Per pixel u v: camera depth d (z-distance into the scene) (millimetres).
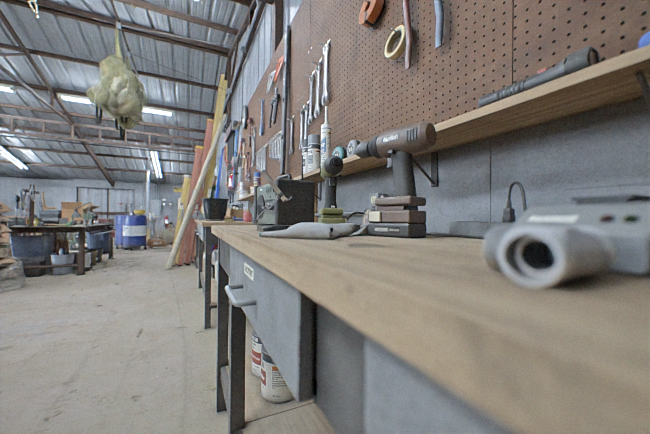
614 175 513
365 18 1106
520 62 638
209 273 2406
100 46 5586
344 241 494
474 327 116
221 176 6654
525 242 181
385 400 185
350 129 1306
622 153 504
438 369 132
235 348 963
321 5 1613
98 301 3139
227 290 609
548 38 588
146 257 6575
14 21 4941
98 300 3176
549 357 92
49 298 3235
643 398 73
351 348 266
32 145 8727
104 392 1518
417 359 144
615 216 225
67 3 4663
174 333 2296
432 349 136
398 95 1009
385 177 1109
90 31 5257
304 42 1846
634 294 154
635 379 74
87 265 5080
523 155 653
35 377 1652
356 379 257
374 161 1042
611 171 516
